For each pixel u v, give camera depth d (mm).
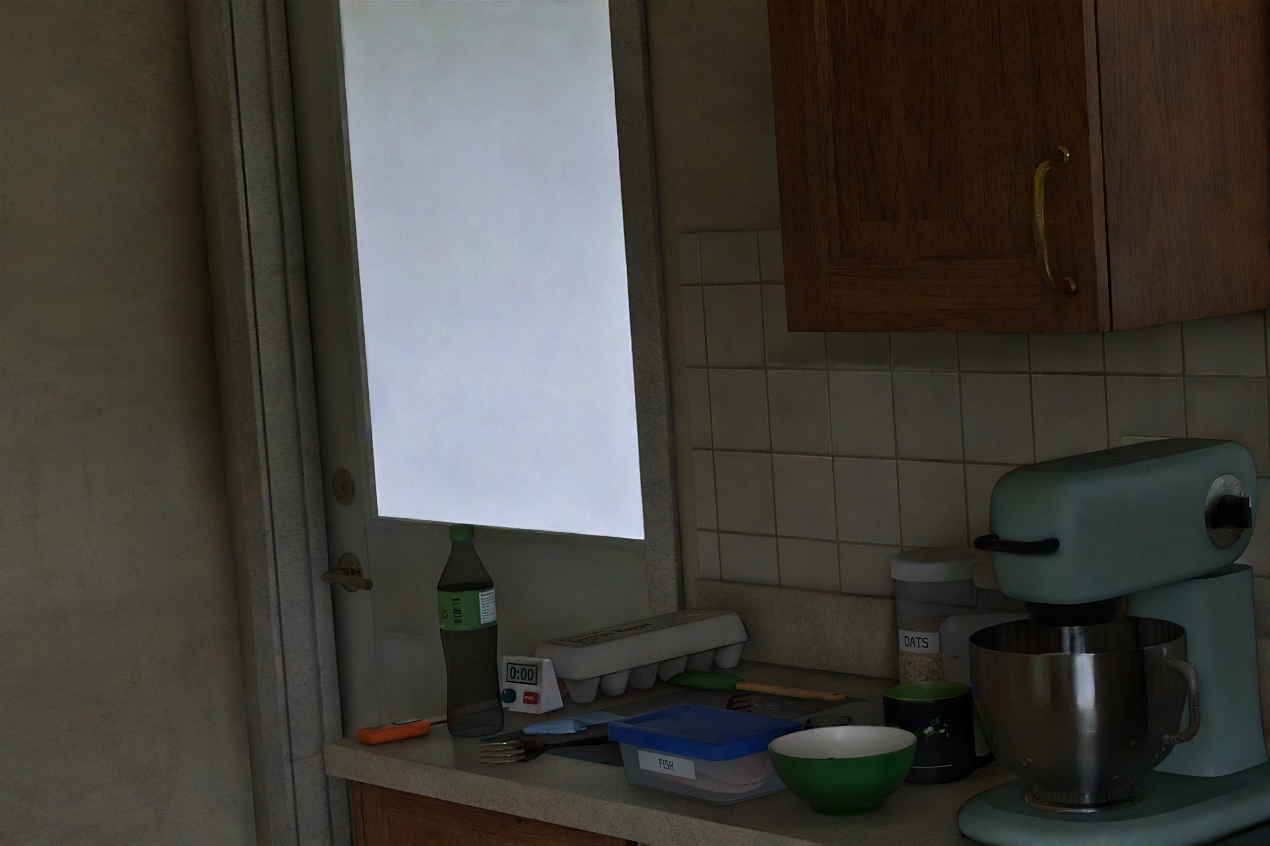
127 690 4242
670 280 3503
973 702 2718
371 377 4218
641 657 3283
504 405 3976
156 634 4275
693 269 3456
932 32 2689
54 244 4132
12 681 4104
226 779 4373
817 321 2855
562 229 3830
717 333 3436
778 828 2578
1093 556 2379
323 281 4256
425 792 2974
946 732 2698
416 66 4040
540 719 3166
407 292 4122
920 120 2715
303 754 4317
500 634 4020
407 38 4048
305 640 4313
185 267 4293
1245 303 2731
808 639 3358
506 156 3905
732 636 3387
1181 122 2650
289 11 4240
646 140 3485
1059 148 2579
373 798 3111
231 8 4187
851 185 2800
